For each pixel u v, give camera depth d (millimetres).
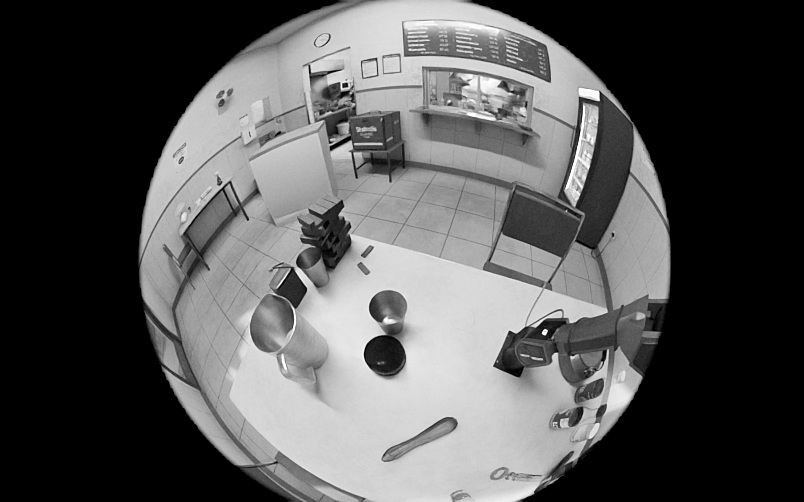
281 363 243
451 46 988
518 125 1473
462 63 1175
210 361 849
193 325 1031
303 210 1893
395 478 194
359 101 1970
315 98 2777
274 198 1653
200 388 575
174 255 1092
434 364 386
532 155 1734
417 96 1737
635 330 59
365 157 2710
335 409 315
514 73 1006
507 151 1868
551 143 1470
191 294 1297
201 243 1691
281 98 2001
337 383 357
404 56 1278
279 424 258
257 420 244
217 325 1112
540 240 718
